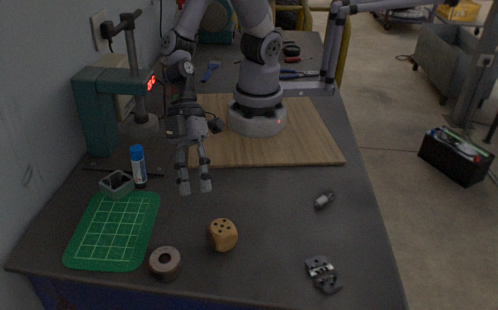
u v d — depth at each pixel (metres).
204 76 1.145
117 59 0.794
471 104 2.395
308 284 0.529
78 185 0.721
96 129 0.741
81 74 0.701
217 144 0.820
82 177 0.742
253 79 0.793
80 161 0.788
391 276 0.536
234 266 0.557
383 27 4.306
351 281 0.532
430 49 2.925
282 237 0.604
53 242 0.600
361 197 0.683
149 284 0.533
